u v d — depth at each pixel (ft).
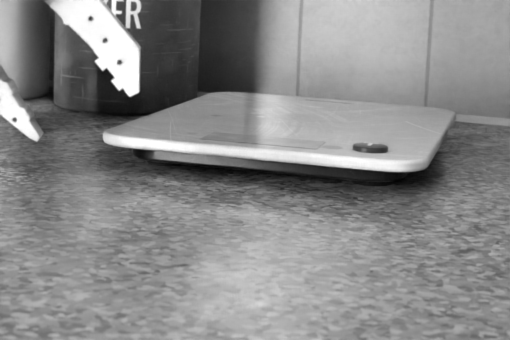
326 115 2.117
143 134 1.786
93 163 1.827
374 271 1.249
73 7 1.324
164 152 1.782
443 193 1.711
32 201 1.522
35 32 2.580
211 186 1.684
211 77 2.753
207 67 2.752
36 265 1.207
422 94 2.593
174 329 1.020
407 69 2.594
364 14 2.604
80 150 1.945
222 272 1.218
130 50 1.347
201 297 1.123
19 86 2.563
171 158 1.781
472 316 1.096
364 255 1.318
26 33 2.553
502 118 2.542
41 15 2.595
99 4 1.328
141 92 2.396
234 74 2.732
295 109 2.184
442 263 1.295
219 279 1.190
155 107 2.417
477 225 1.501
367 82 2.630
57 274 1.177
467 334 1.040
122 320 1.037
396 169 1.651
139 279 1.175
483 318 1.091
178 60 2.435
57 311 1.053
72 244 1.304
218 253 1.297
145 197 1.584
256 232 1.408
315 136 1.847
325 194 1.663
